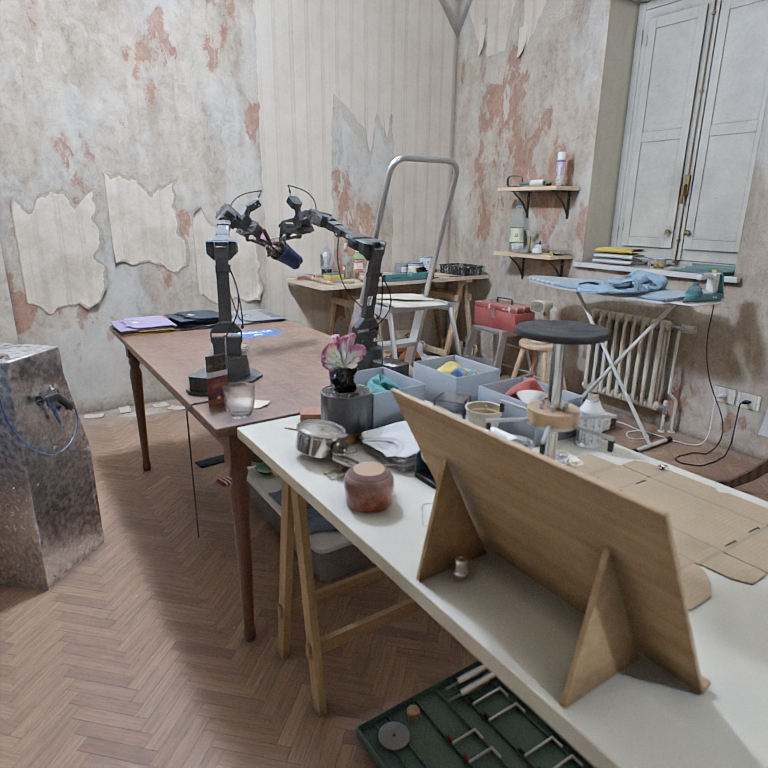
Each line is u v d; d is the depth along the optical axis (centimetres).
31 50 314.6
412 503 112.1
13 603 195.9
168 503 262.9
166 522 247.1
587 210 384.1
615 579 65.1
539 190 396.7
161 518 250.2
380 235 465.5
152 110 353.9
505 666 72.5
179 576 211.1
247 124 386.9
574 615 81.5
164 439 335.0
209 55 363.7
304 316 446.2
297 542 147.7
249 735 147.8
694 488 118.6
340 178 433.9
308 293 443.1
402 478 122.4
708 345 331.1
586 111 373.4
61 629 184.1
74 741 145.7
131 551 226.1
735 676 71.1
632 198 384.1
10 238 330.6
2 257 326.3
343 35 407.8
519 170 427.2
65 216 342.5
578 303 401.5
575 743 64.2
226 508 259.0
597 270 384.7
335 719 152.7
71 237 346.9
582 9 364.7
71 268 350.9
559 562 76.9
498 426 147.8
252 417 157.1
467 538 92.3
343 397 136.6
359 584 179.9
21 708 155.1
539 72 399.1
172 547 229.0
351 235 192.1
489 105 442.0
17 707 155.4
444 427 79.3
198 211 382.1
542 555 80.0
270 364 210.2
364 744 144.4
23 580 203.6
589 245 393.4
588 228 388.4
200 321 268.3
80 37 325.1
